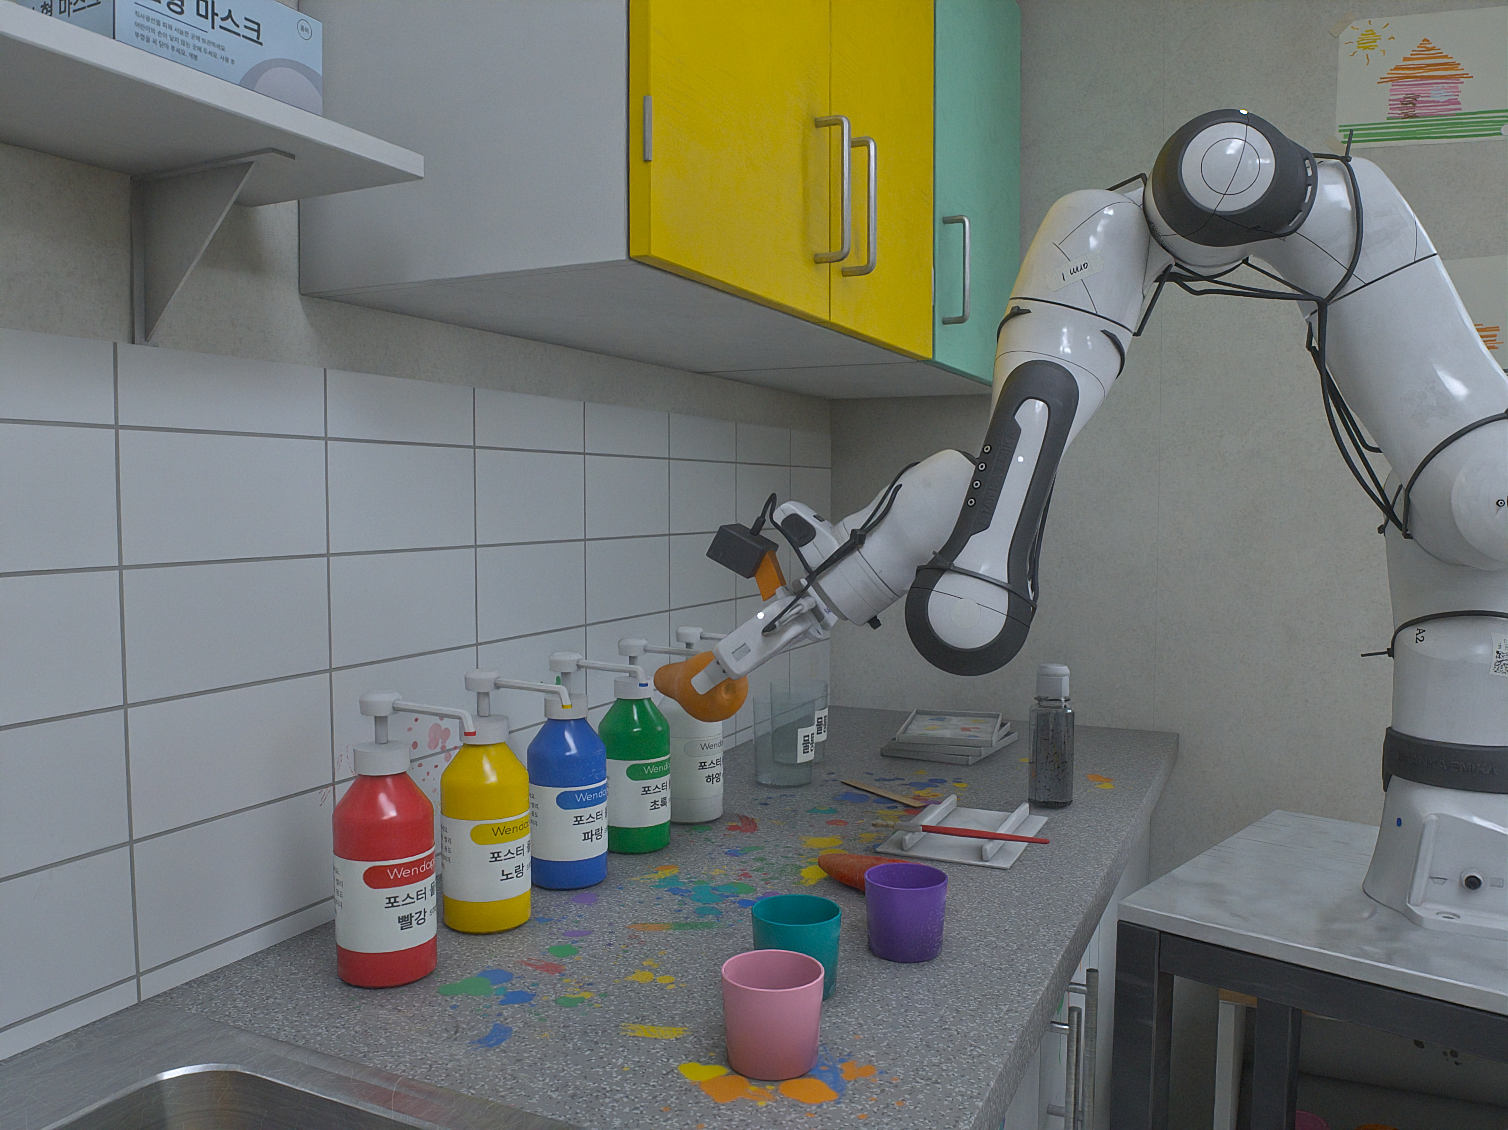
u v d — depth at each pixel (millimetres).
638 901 1069
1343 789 1750
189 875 879
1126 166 1836
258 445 930
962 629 914
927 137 1417
